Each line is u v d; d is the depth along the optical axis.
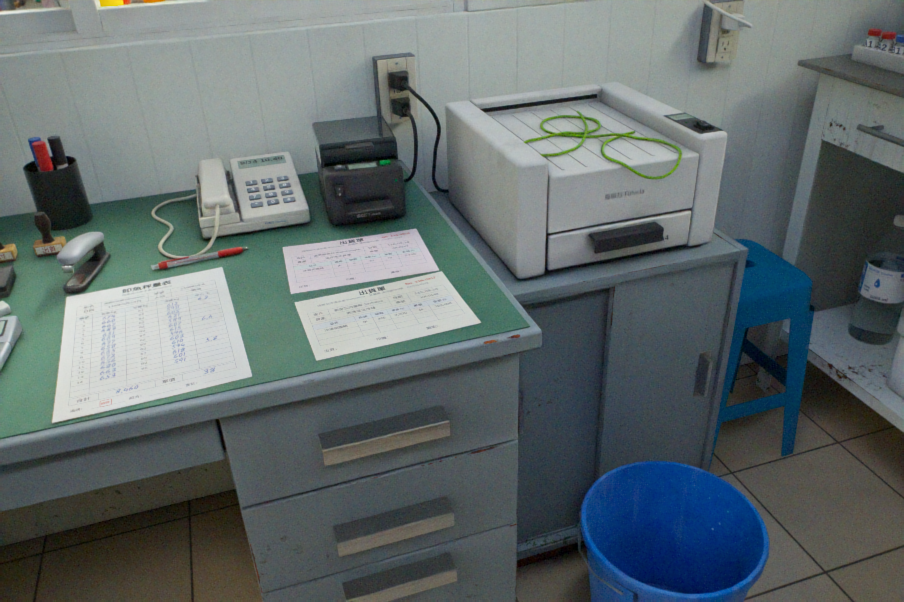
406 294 1.023
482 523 1.103
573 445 1.414
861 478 1.723
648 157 1.189
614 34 1.523
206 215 1.177
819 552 1.546
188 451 0.884
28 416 0.821
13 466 0.822
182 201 1.339
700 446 1.499
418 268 1.087
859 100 1.527
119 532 1.656
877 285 1.753
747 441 1.842
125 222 1.267
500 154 1.167
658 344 1.330
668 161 1.184
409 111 1.358
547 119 1.365
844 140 1.582
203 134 1.361
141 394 0.847
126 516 1.696
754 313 1.563
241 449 0.907
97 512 1.668
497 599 1.197
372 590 1.055
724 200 1.815
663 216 1.231
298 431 0.921
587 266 1.247
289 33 1.327
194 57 1.297
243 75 1.336
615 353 1.307
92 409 0.825
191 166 1.381
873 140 1.513
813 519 1.622
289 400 0.869
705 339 1.361
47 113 1.266
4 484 0.829
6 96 1.236
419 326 0.952
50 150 1.294
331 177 1.173
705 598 1.122
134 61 1.271
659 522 1.423
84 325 0.981
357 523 1.015
